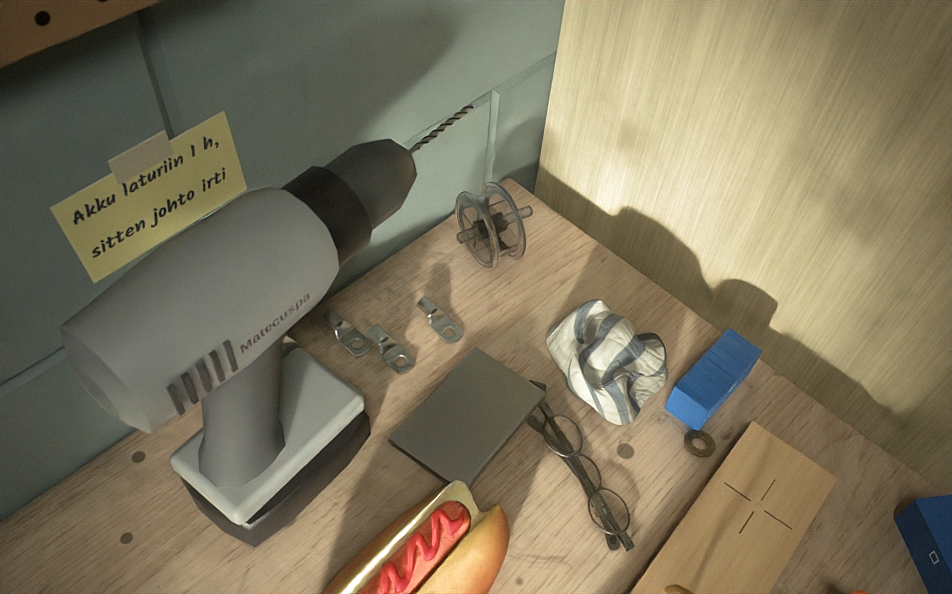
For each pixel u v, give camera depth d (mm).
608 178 690
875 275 555
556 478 548
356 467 542
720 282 664
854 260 560
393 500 530
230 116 449
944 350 549
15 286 412
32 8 313
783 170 561
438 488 538
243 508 470
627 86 619
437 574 462
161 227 459
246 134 466
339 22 466
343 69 492
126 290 355
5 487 494
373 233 623
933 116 468
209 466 473
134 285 356
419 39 527
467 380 580
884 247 538
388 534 480
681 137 609
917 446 612
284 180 513
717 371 574
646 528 532
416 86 553
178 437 546
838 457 573
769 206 586
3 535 499
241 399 430
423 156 610
